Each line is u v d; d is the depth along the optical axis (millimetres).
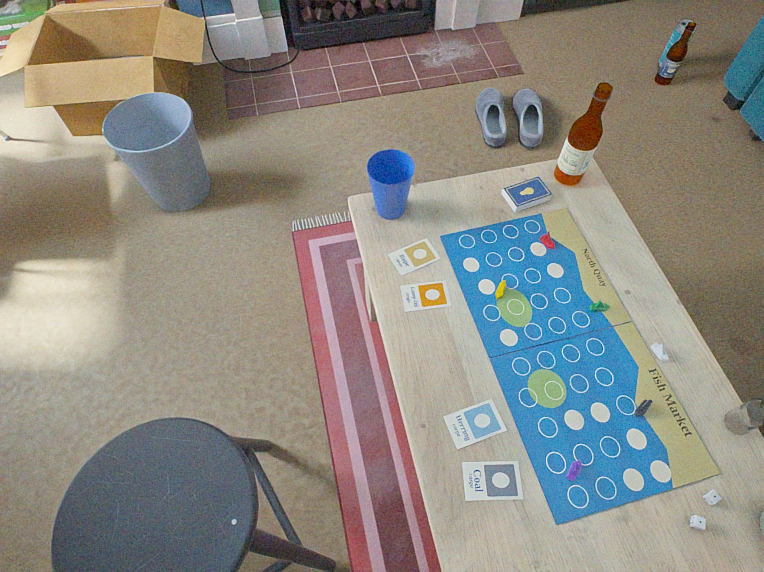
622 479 779
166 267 1504
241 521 740
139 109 1496
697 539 740
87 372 1337
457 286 958
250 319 1416
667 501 766
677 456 797
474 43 2042
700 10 2167
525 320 918
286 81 1924
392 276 969
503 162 1719
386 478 1196
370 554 1115
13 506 1171
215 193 1649
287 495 1183
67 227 1579
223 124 1812
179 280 1481
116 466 780
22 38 1656
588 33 2084
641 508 761
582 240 1008
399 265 980
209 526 738
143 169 1423
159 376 1331
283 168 1705
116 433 1256
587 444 806
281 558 890
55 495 1183
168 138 1596
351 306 1430
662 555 729
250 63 1978
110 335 1391
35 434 1254
